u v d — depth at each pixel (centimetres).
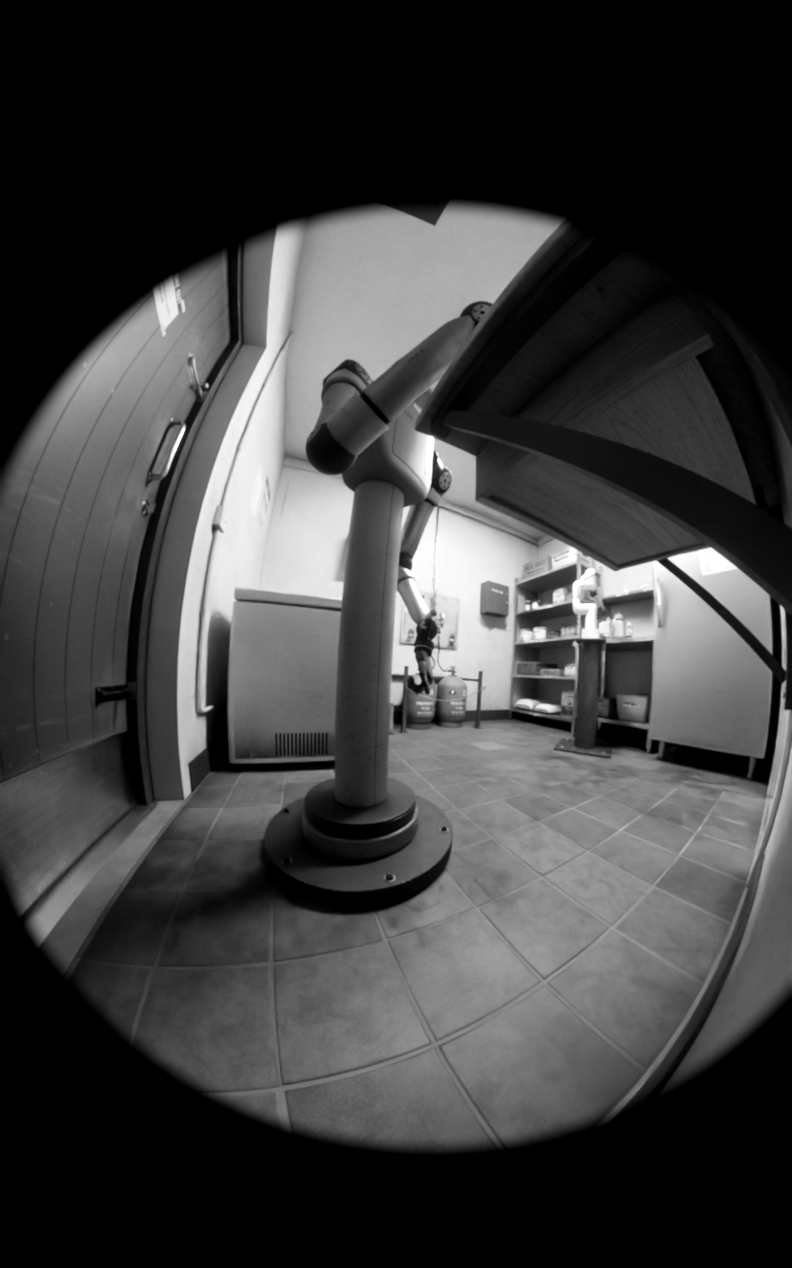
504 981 30.8
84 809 37.6
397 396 31.5
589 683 178.9
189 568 73.6
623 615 235.9
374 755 66.5
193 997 19.1
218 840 59.1
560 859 63.8
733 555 7.1
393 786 79.7
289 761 116.3
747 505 6.2
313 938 36.9
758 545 6.2
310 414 153.8
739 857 48.5
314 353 104.1
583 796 104.5
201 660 89.7
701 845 59.0
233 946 30.7
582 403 21.0
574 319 15.3
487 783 119.6
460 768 139.2
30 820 21.1
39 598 25.9
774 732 119.9
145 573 62.0
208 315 38.3
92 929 20.1
